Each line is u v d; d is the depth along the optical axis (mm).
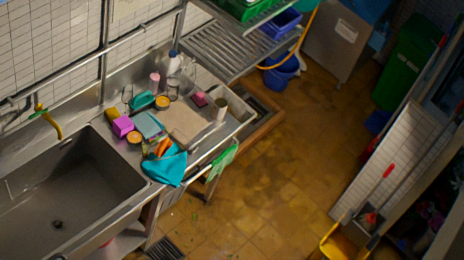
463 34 2792
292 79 3988
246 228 3375
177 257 3238
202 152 2725
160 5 2700
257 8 2584
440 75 2556
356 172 3670
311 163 3718
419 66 3502
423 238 2919
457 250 817
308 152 3782
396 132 2620
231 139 2921
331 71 4130
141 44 2828
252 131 3830
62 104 2653
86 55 2555
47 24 2214
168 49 3017
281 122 3958
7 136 2512
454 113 2024
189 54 3003
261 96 3994
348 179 3629
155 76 2862
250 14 2584
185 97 2963
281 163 3714
